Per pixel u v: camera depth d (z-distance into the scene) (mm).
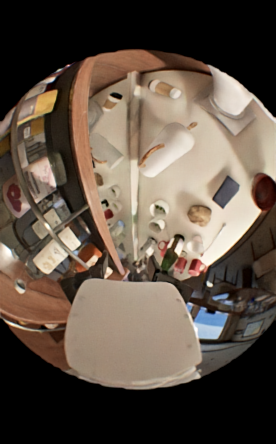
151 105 189
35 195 84
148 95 154
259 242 656
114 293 64
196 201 356
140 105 203
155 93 137
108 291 65
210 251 440
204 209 328
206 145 204
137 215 632
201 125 165
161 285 82
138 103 192
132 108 196
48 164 84
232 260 1192
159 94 136
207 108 98
